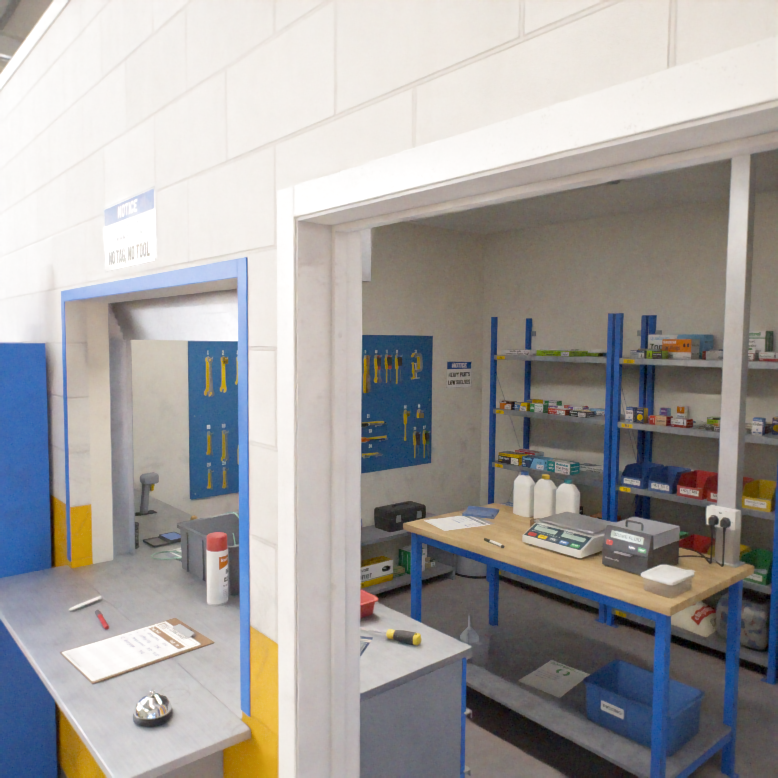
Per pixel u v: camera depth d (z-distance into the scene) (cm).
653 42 73.0
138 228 187.6
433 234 525.4
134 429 385.0
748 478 392.3
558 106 81.7
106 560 259.4
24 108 278.4
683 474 404.5
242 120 141.5
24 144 280.7
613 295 474.9
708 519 280.5
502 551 298.1
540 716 291.2
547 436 522.4
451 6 95.2
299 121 125.4
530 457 485.0
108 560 259.9
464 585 507.7
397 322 506.9
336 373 133.4
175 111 166.6
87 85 216.6
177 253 168.9
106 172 206.1
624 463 473.4
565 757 298.3
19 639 191.4
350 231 131.6
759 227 400.5
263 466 140.3
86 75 217.0
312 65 121.5
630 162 83.9
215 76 149.9
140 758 137.4
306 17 122.4
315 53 120.7
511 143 87.4
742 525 414.4
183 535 248.0
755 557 389.7
